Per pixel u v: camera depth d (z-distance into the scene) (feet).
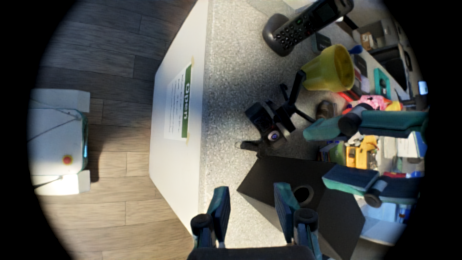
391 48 7.342
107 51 3.180
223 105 1.010
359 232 0.863
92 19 3.011
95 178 3.024
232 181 1.024
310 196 0.687
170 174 1.844
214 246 0.355
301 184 0.759
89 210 2.930
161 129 2.417
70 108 2.468
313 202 0.664
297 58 1.386
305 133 0.509
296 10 1.425
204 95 1.022
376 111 0.336
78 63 2.912
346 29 8.750
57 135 2.212
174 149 1.763
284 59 1.301
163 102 2.421
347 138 0.393
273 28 1.102
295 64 1.368
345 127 0.378
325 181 0.528
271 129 1.023
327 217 0.676
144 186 3.477
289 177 0.841
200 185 0.989
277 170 0.930
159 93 2.764
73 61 2.864
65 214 2.699
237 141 1.052
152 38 3.640
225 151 1.006
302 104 1.392
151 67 3.624
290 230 0.355
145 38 3.563
